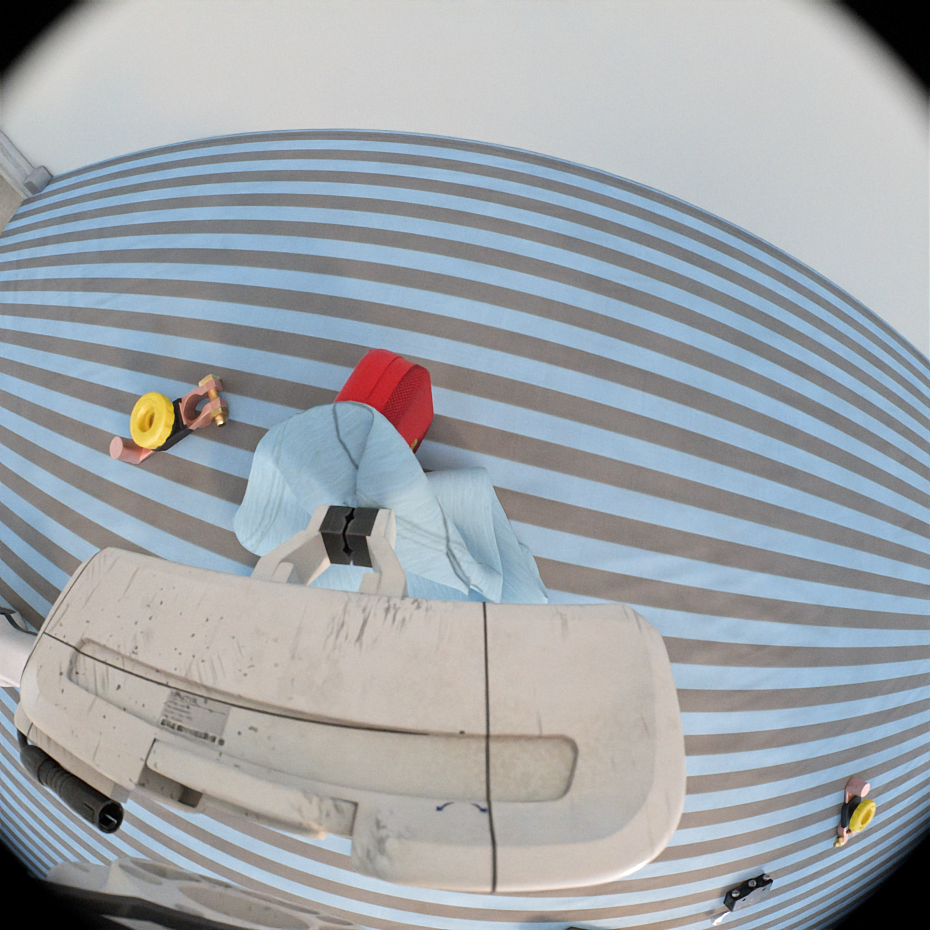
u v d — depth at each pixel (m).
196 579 0.104
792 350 0.280
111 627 0.084
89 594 0.092
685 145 0.250
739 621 0.230
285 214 0.290
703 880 0.177
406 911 0.175
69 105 0.210
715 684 0.221
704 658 0.225
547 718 0.076
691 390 0.265
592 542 0.241
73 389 0.252
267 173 0.303
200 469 0.242
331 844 0.189
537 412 0.257
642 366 0.267
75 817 0.162
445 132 0.312
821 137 0.169
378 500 0.157
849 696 0.213
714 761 0.207
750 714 0.215
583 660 0.088
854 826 0.150
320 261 0.278
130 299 0.271
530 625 0.097
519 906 0.178
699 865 0.182
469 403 0.257
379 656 0.089
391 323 0.267
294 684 0.081
